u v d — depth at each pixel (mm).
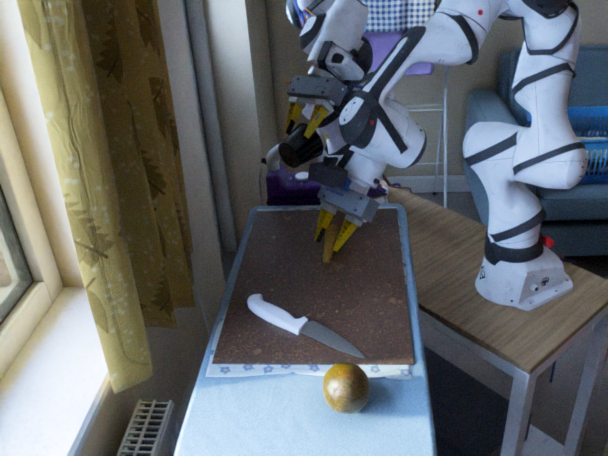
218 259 1890
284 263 1244
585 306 1305
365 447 837
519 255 1272
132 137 901
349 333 1043
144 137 958
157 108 1012
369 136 1121
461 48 1122
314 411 901
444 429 1624
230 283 1203
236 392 946
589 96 2744
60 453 833
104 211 822
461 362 2188
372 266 1214
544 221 2458
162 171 989
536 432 1710
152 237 987
